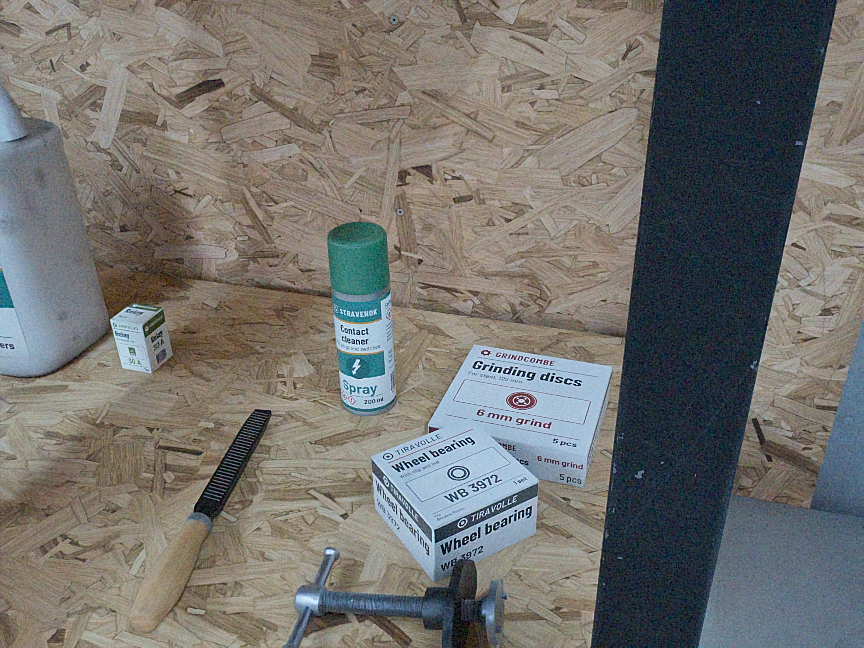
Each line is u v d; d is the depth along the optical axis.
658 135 0.218
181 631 0.528
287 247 0.938
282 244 0.938
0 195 0.705
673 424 0.261
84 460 0.682
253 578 0.565
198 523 0.584
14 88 0.947
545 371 0.720
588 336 0.835
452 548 0.550
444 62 0.775
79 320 0.815
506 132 0.790
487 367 0.728
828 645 0.740
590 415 0.662
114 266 1.036
